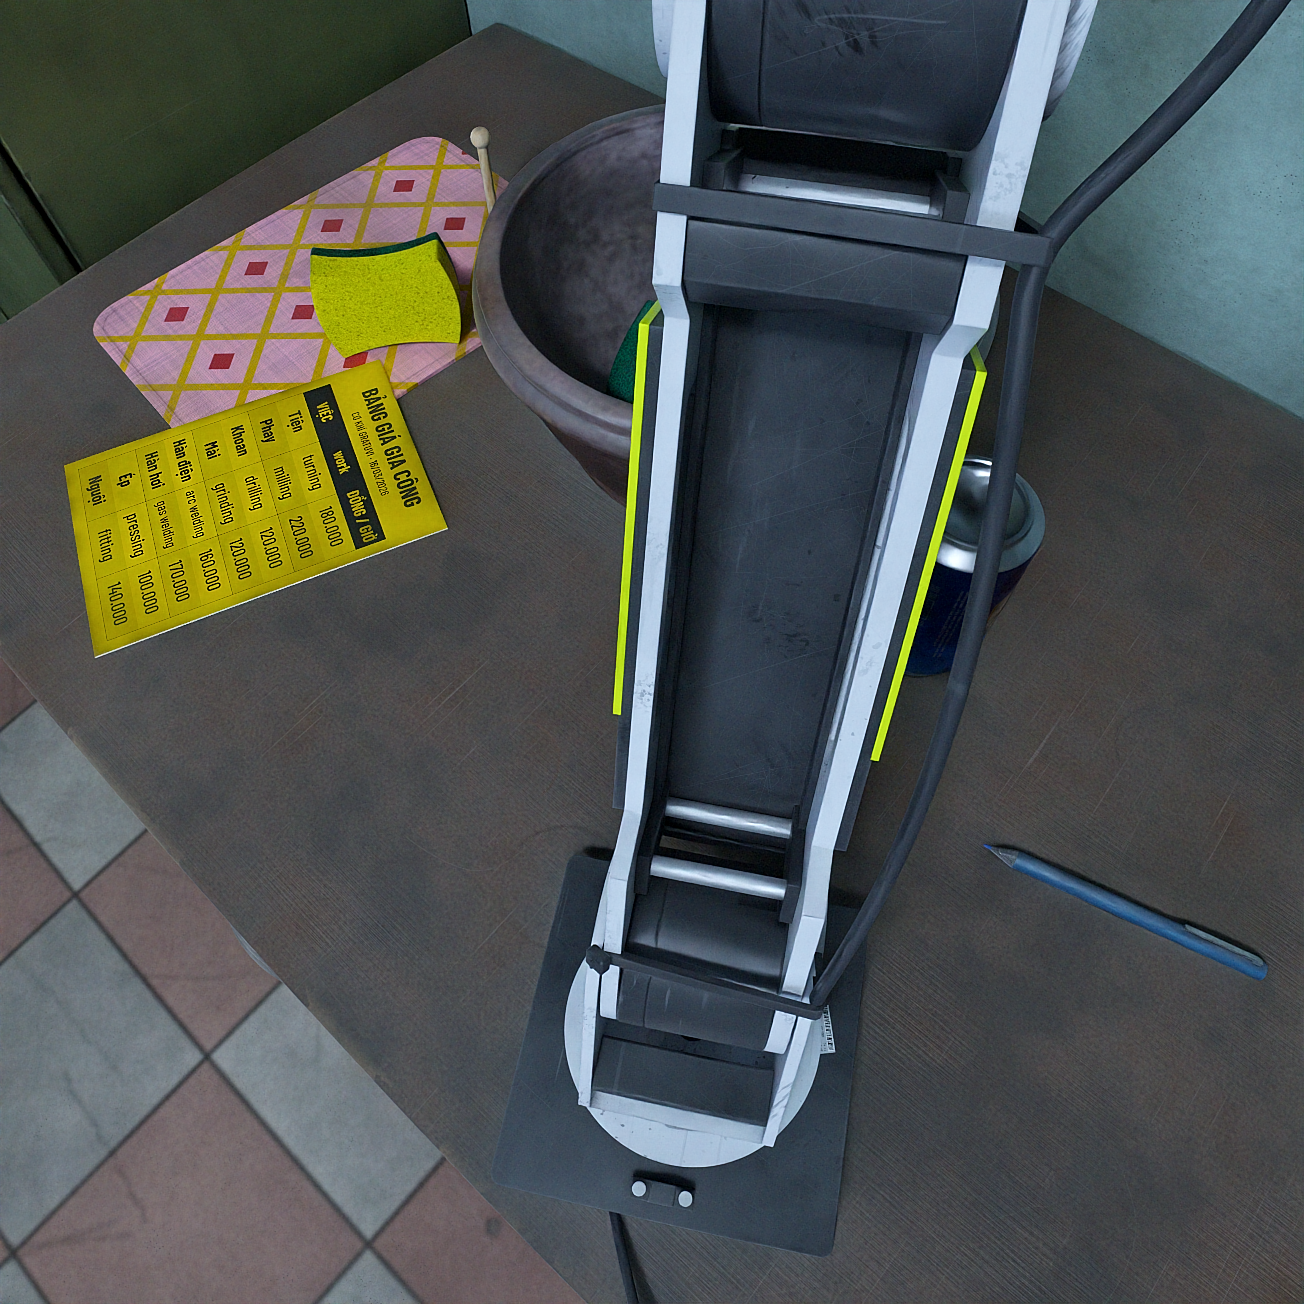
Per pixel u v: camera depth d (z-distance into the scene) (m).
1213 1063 0.397
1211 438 0.568
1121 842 0.446
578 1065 0.326
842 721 0.225
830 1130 0.374
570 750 0.475
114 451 0.567
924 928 0.429
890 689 0.216
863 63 0.139
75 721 0.486
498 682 0.494
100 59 0.621
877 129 0.153
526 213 0.504
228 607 0.515
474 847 0.451
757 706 0.265
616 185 0.549
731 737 0.273
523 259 0.513
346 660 0.502
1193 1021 0.406
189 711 0.488
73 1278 0.975
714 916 0.274
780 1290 0.360
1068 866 0.441
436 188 0.693
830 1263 0.364
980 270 0.148
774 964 0.267
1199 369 0.597
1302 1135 0.381
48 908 1.179
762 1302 0.358
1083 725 0.477
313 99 0.769
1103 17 0.495
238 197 0.699
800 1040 0.270
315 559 0.530
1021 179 0.139
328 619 0.514
